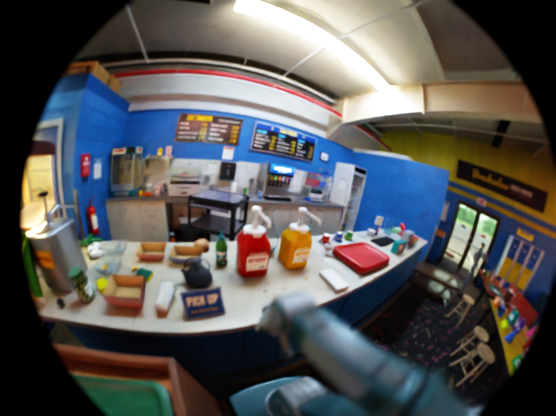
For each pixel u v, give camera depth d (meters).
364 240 1.515
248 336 0.554
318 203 3.574
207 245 0.842
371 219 3.982
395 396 0.055
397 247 1.264
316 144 3.709
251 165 3.130
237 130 2.714
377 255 1.124
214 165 2.749
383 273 0.954
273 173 2.870
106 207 1.314
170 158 2.066
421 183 2.725
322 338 0.163
